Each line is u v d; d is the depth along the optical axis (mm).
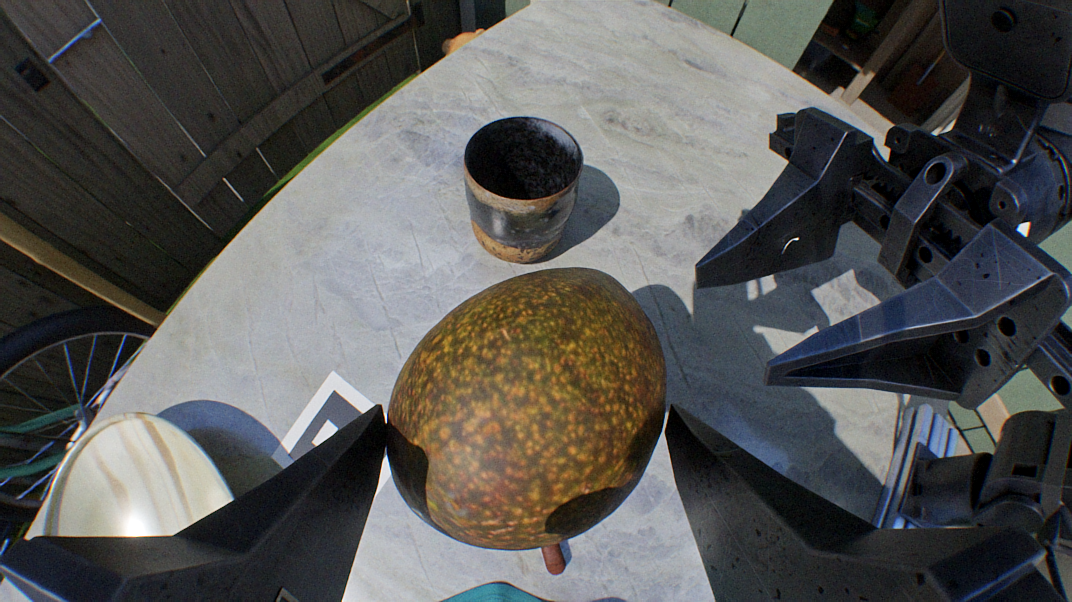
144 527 225
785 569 55
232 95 856
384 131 394
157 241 886
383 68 1269
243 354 298
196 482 232
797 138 127
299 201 357
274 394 288
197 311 309
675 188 382
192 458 230
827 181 120
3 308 521
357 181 368
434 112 406
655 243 356
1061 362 58
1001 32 59
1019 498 138
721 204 379
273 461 268
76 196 606
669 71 459
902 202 101
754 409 304
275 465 267
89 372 826
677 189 382
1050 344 62
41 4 336
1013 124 73
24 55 359
